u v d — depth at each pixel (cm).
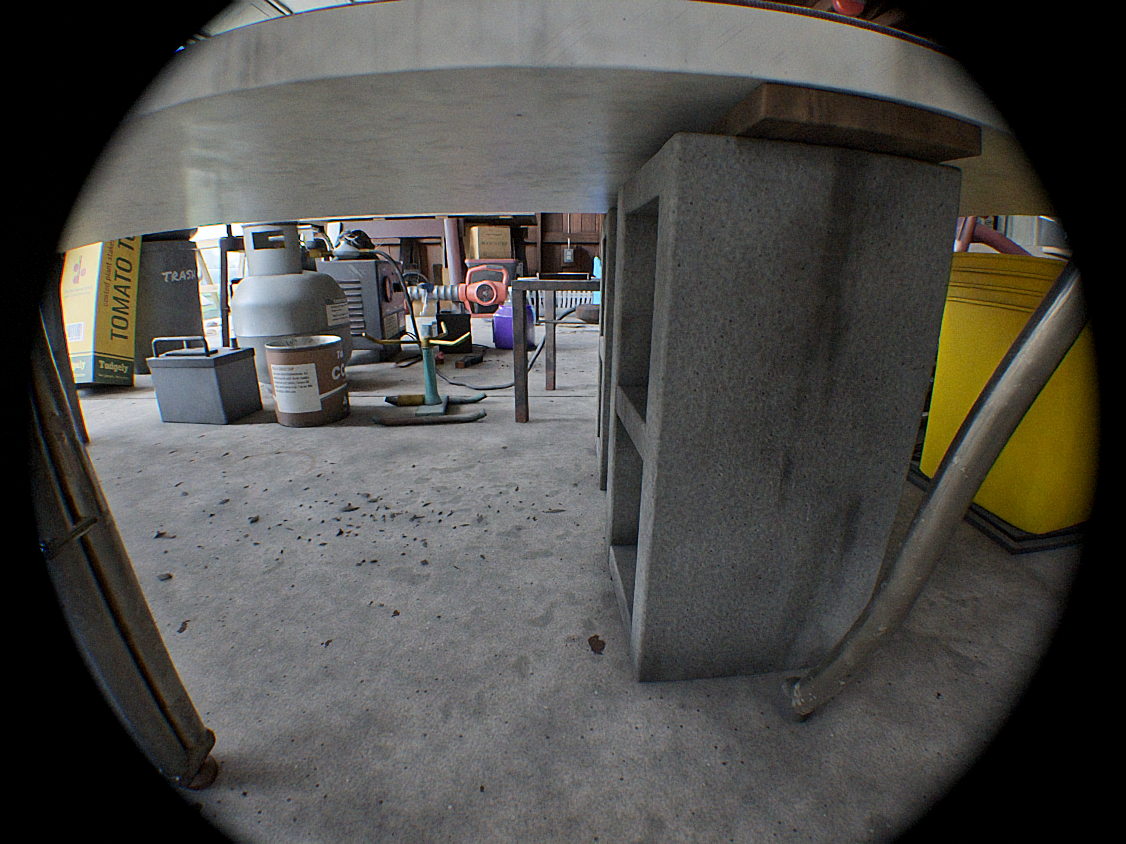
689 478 30.9
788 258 26.6
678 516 31.8
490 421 101.4
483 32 19.6
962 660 36.5
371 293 151.3
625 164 40.9
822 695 29.6
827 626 36.0
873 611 25.1
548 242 452.0
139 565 48.7
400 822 25.7
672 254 26.3
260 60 19.5
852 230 26.2
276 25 18.9
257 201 54.9
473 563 52.5
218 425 97.6
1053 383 48.4
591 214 445.9
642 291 42.6
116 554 21.8
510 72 20.8
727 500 31.6
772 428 30.0
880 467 31.5
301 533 57.5
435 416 99.2
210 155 31.1
